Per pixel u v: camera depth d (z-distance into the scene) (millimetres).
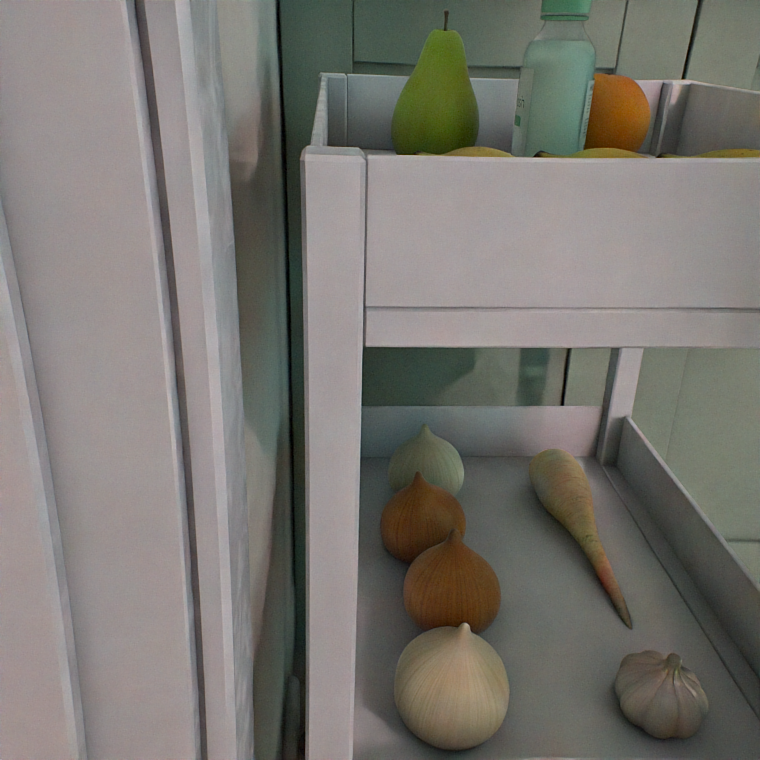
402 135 577
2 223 221
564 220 302
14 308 227
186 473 275
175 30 215
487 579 567
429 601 555
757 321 326
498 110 679
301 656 1117
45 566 260
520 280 310
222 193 269
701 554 641
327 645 377
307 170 283
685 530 668
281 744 877
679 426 972
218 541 285
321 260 297
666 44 780
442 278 307
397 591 627
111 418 252
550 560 672
